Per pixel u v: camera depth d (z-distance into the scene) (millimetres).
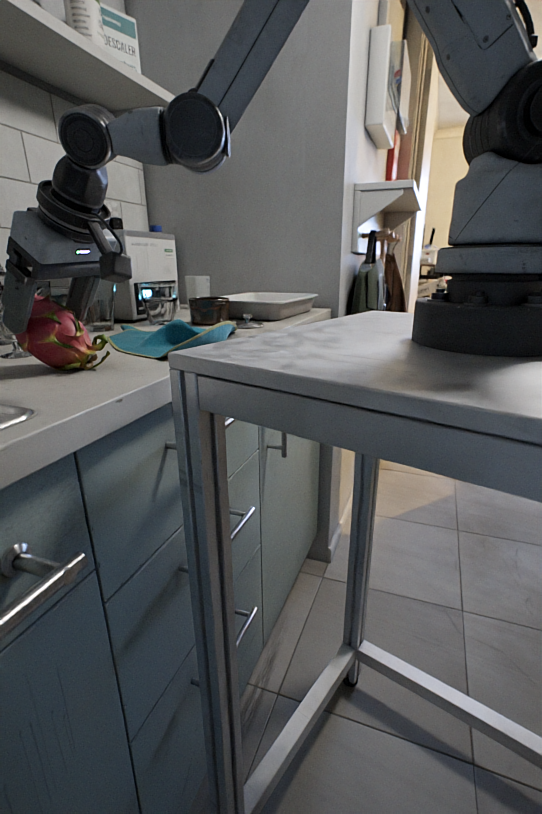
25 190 939
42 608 382
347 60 1025
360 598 966
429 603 1339
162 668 594
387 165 1788
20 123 913
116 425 420
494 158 393
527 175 375
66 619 411
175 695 640
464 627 1250
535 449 249
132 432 476
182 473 468
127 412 434
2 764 363
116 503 463
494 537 1663
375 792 862
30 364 558
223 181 1221
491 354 404
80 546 419
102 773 493
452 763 912
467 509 1855
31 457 331
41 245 410
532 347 398
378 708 1022
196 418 427
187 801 724
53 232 419
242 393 381
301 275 1230
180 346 581
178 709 654
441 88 3589
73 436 369
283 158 1145
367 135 1336
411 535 1679
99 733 479
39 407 388
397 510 1851
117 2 1140
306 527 1332
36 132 950
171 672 620
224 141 388
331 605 1335
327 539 1493
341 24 1007
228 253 1285
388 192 1213
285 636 1223
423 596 1368
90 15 891
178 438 454
